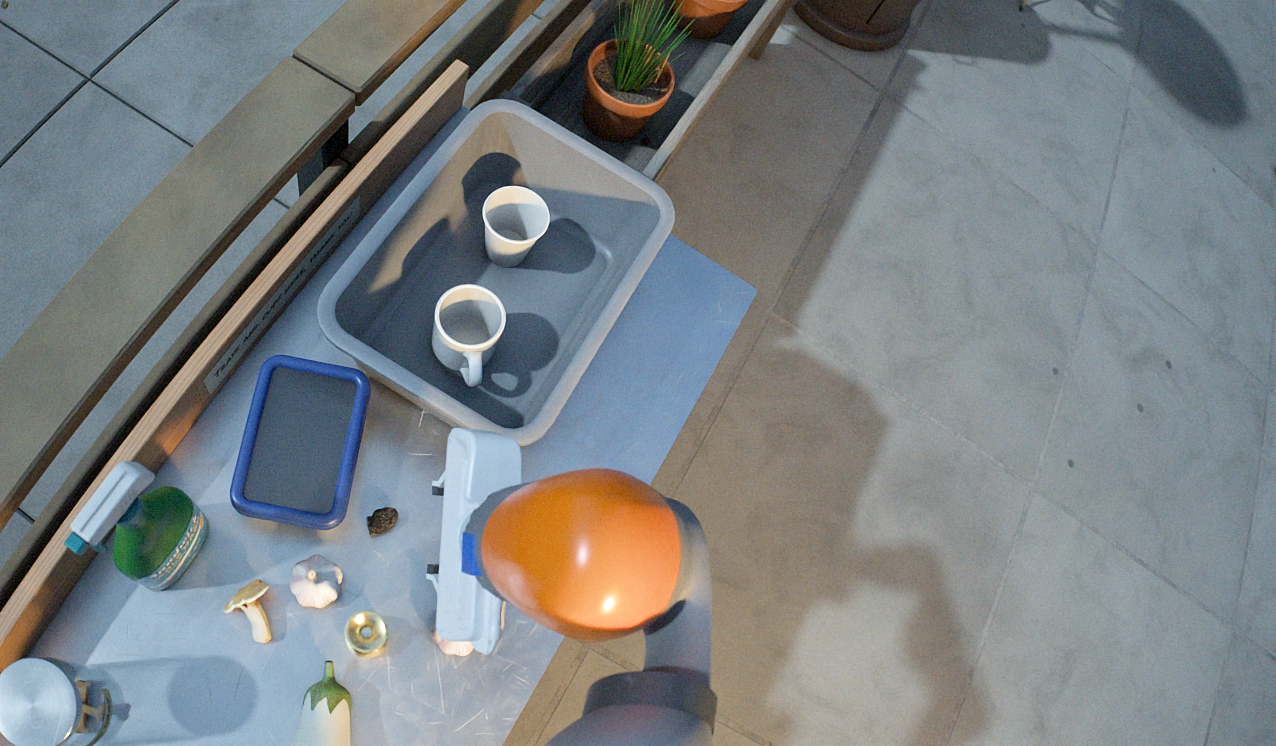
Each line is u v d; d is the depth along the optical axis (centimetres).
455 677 96.7
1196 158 315.5
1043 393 246.3
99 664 86.0
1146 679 222.1
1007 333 250.3
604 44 159.6
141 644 88.2
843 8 264.5
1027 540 226.7
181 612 90.7
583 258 120.1
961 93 283.5
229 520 95.8
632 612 60.3
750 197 241.2
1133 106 313.8
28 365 86.2
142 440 87.7
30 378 85.8
